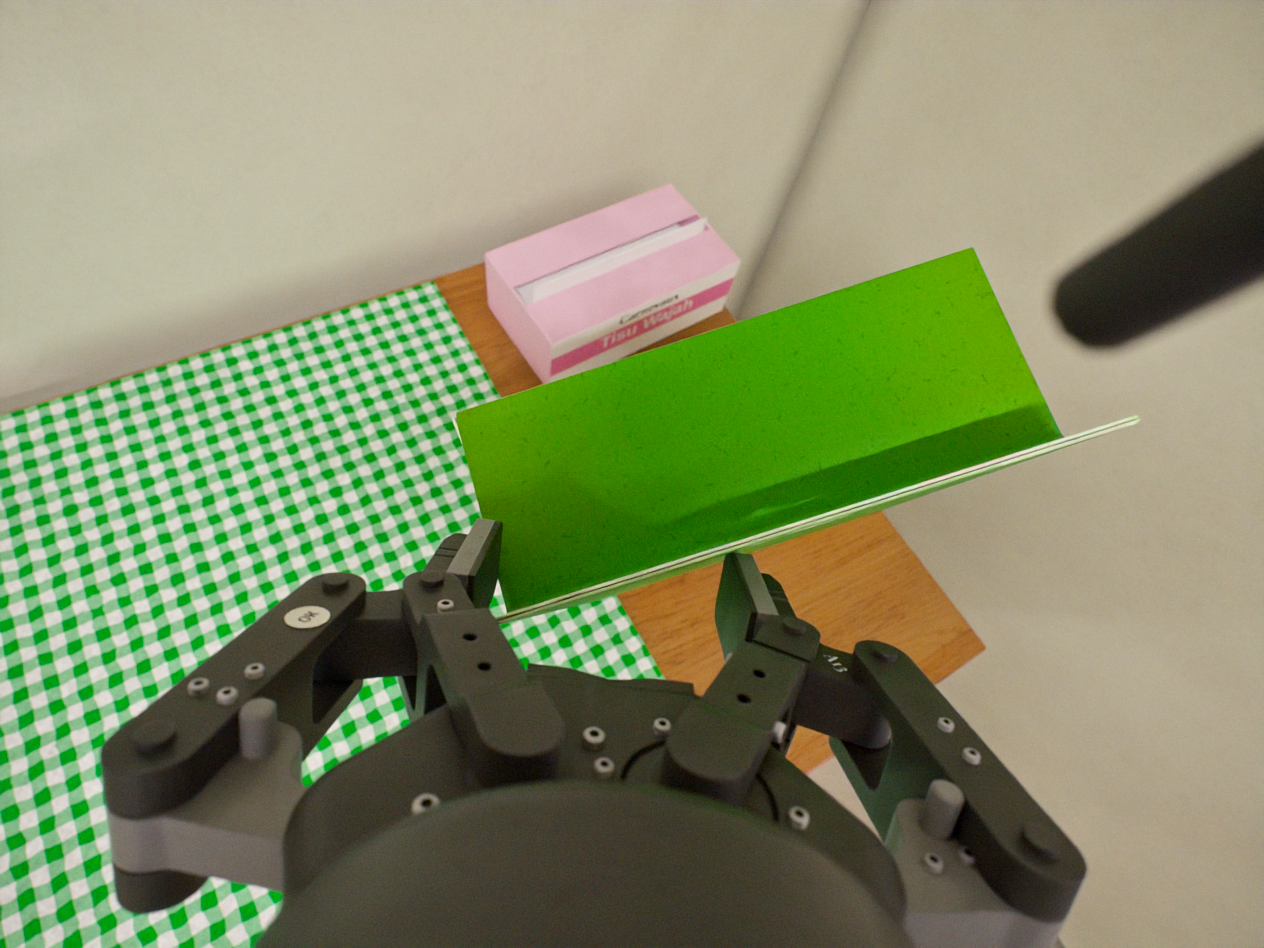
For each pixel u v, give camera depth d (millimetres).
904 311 200
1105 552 704
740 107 717
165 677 463
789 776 103
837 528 587
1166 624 677
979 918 92
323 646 122
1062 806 913
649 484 197
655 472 197
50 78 399
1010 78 599
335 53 468
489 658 111
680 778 90
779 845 59
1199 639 654
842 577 566
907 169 727
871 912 60
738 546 160
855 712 139
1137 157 539
